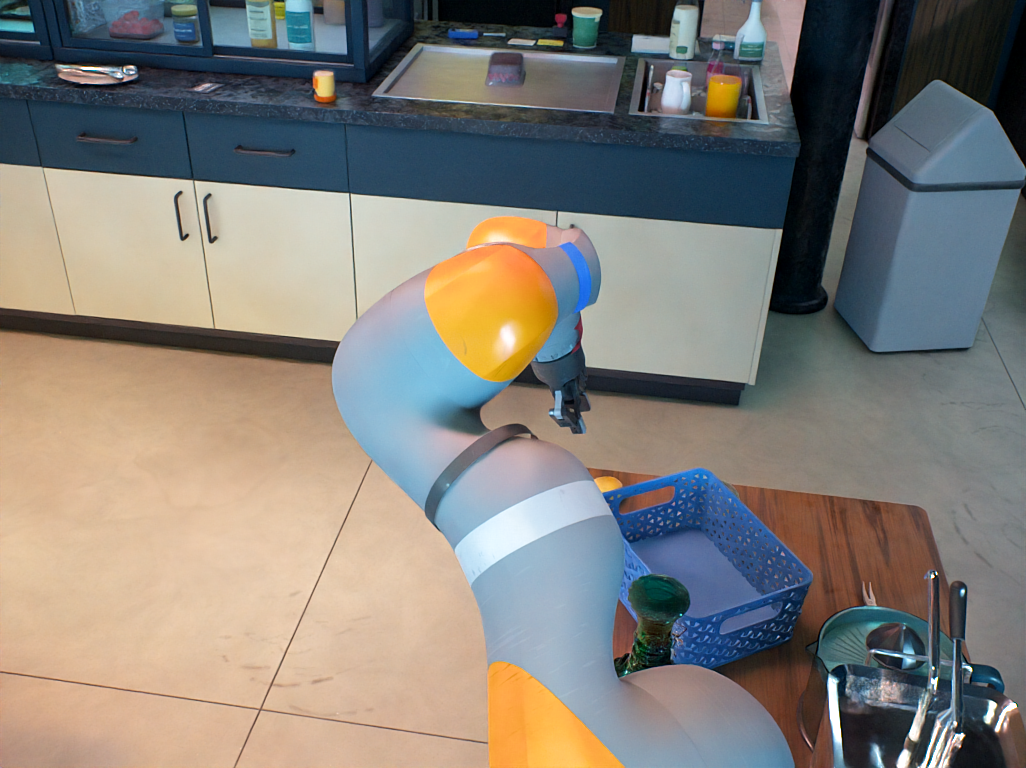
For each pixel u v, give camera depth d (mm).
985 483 2975
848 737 1025
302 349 3446
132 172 3112
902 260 3375
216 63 3133
